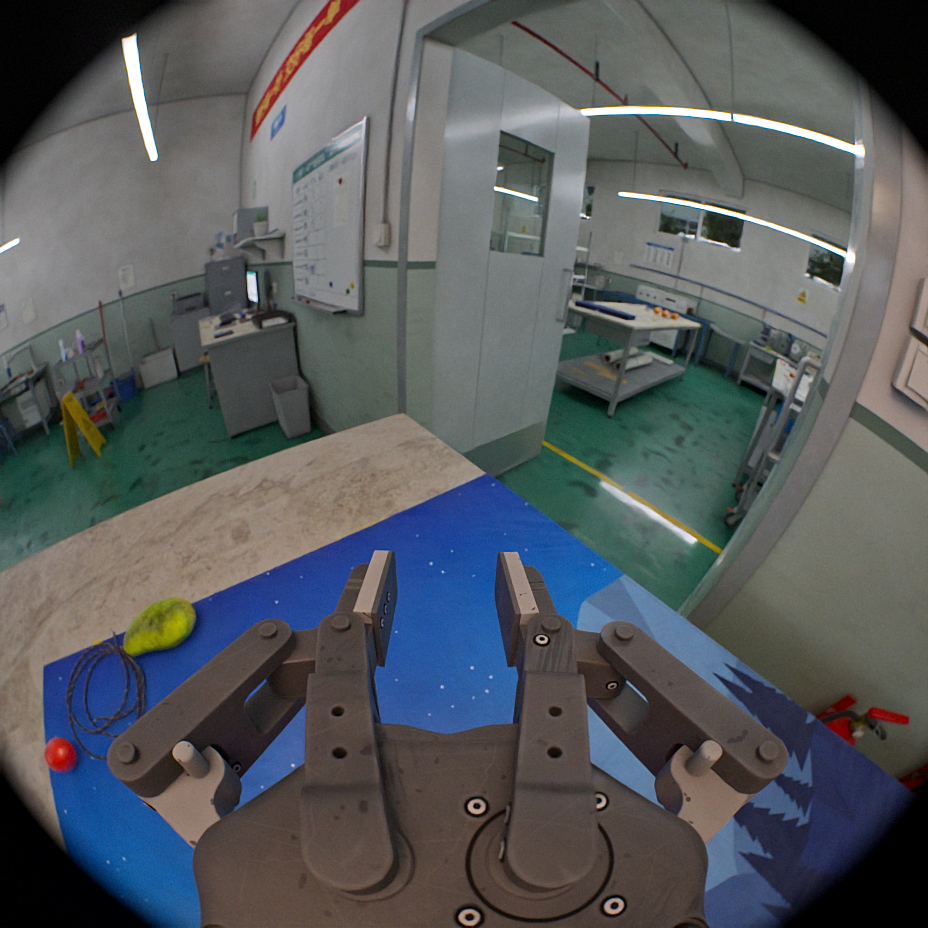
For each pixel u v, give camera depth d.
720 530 1.819
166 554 0.475
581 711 0.052
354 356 1.610
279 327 2.124
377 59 0.705
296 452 0.768
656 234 5.228
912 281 0.164
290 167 1.576
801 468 0.427
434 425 1.567
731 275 4.503
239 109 2.173
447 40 0.564
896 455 0.272
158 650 0.332
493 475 2.089
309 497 0.646
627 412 3.100
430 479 0.723
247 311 2.667
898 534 0.281
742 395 4.280
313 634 0.081
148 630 0.310
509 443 2.037
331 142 1.101
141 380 3.273
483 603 0.489
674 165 4.204
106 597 0.366
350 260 1.313
